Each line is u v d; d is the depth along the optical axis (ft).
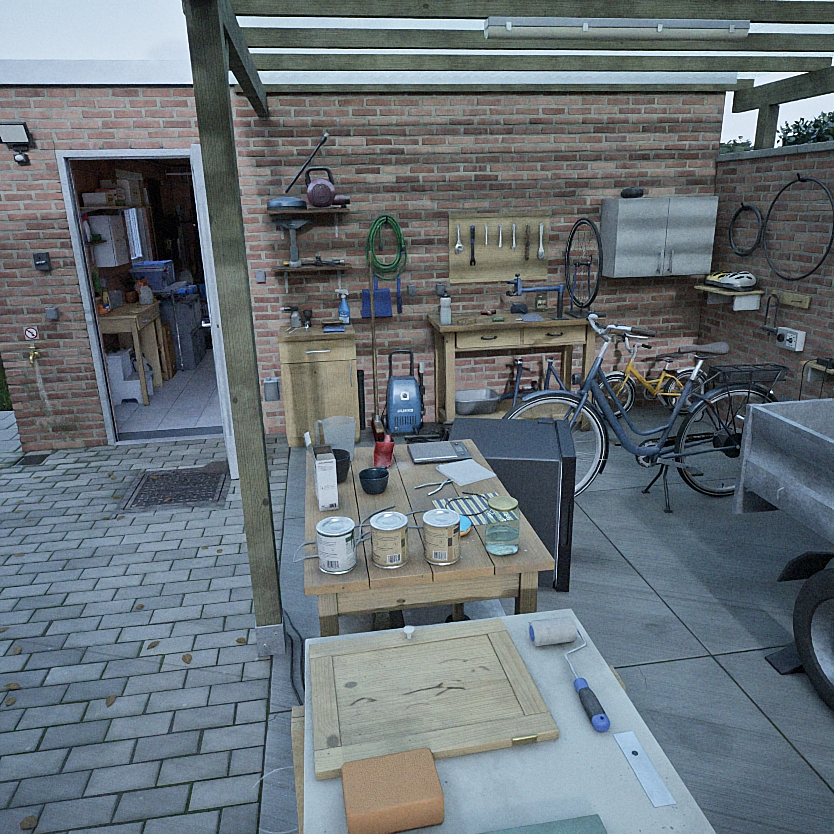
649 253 16.320
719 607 9.519
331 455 6.576
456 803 3.645
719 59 13.478
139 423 18.333
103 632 9.312
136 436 17.289
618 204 15.864
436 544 5.568
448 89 15.239
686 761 6.941
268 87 14.658
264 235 15.750
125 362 20.631
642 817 3.534
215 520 12.551
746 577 10.244
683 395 12.166
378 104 15.260
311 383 15.604
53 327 15.654
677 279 17.704
